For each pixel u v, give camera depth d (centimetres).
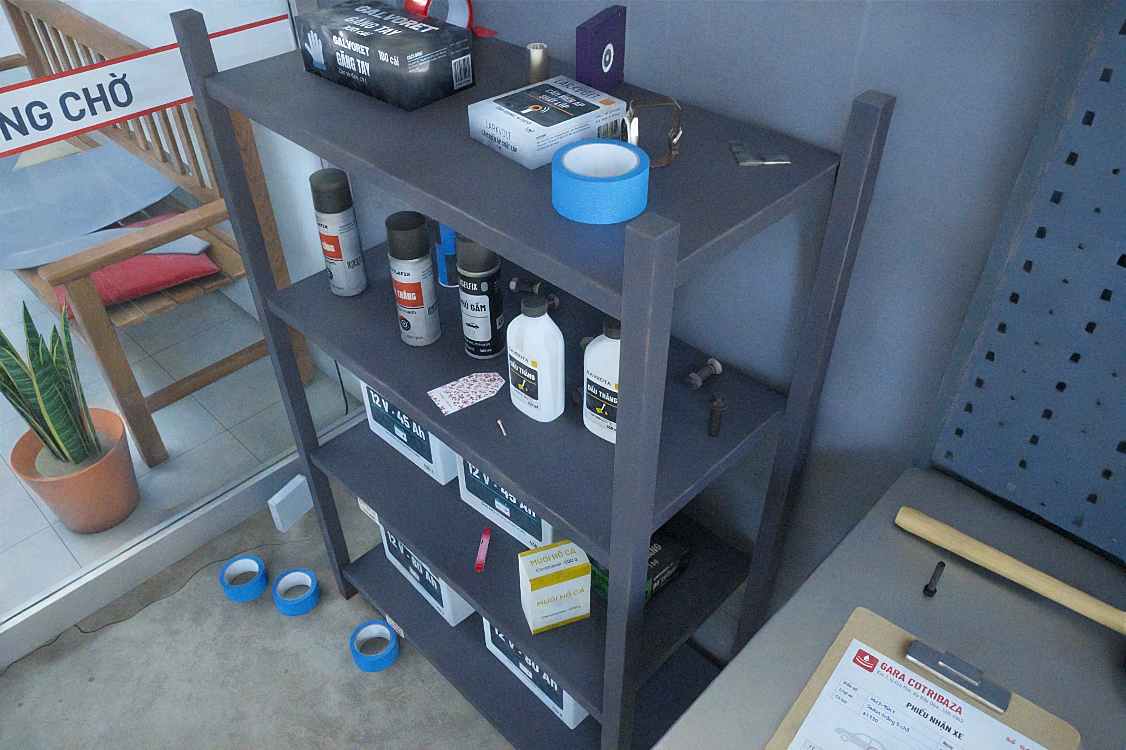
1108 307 84.3
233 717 179.4
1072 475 95.5
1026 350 92.4
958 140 93.2
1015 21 83.9
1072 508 97.4
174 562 210.4
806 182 94.4
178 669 188.1
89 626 196.9
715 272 128.2
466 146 102.3
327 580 206.1
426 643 178.9
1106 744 81.7
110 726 178.2
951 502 105.3
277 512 212.5
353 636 188.6
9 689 184.9
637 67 120.4
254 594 201.6
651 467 89.7
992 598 94.5
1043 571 97.2
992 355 102.3
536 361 112.9
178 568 209.3
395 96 110.8
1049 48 82.9
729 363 135.3
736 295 127.3
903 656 88.7
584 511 107.3
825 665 87.9
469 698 170.3
